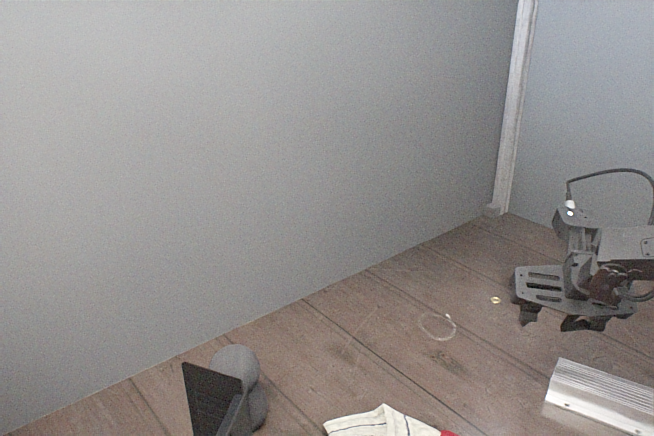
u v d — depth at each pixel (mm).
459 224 1309
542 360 880
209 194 836
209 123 795
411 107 1060
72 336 772
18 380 743
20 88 627
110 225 752
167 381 847
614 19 1051
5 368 726
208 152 810
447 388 827
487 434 748
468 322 972
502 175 1329
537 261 1158
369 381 842
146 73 712
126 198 753
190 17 724
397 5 948
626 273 575
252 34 790
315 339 934
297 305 1024
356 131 988
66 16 632
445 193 1229
